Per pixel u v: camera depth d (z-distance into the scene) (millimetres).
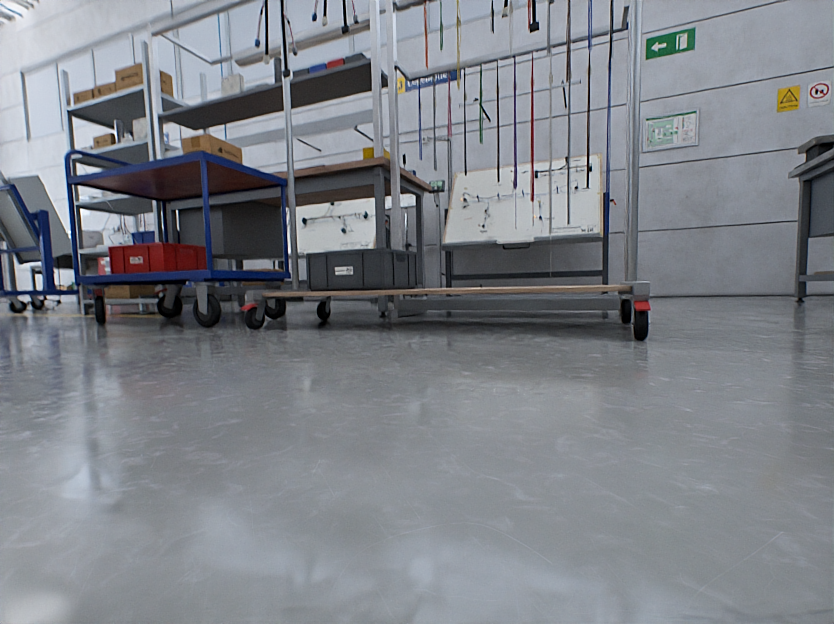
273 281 2295
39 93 7851
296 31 5590
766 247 3783
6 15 7774
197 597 237
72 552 282
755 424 494
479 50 4633
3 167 8403
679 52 3926
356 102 5268
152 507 337
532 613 220
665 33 3960
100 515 327
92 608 232
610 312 2281
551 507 322
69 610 231
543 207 3965
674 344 1110
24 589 249
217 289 2840
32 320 2791
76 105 3196
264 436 491
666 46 3962
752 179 3787
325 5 1700
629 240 1438
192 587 245
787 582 239
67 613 229
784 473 370
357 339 1372
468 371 827
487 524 301
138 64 2942
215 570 259
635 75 1393
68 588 248
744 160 3799
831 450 417
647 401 596
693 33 3875
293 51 1677
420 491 351
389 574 251
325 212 5049
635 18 1383
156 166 1935
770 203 3750
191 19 2703
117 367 968
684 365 838
